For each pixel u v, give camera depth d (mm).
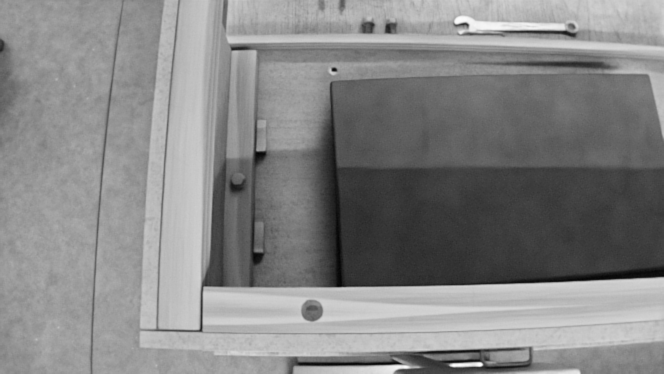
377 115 619
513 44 679
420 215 594
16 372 1505
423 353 693
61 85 1701
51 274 1569
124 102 1683
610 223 589
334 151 614
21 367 1508
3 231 1599
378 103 622
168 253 377
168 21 416
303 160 671
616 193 597
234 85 662
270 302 369
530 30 785
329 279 640
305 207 659
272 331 365
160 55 410
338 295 370
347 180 604
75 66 1715
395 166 606
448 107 621
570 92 624
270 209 659
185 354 1517
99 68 1711
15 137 1665
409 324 365
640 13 797
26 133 1667
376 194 600
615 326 362
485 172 604
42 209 1612
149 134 1659
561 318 364
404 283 579
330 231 652
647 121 615
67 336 1529
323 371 1432
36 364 1511
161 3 1759
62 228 1599
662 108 682
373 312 367
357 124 617
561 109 619
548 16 795
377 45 689
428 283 578
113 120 1671
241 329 366
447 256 584
